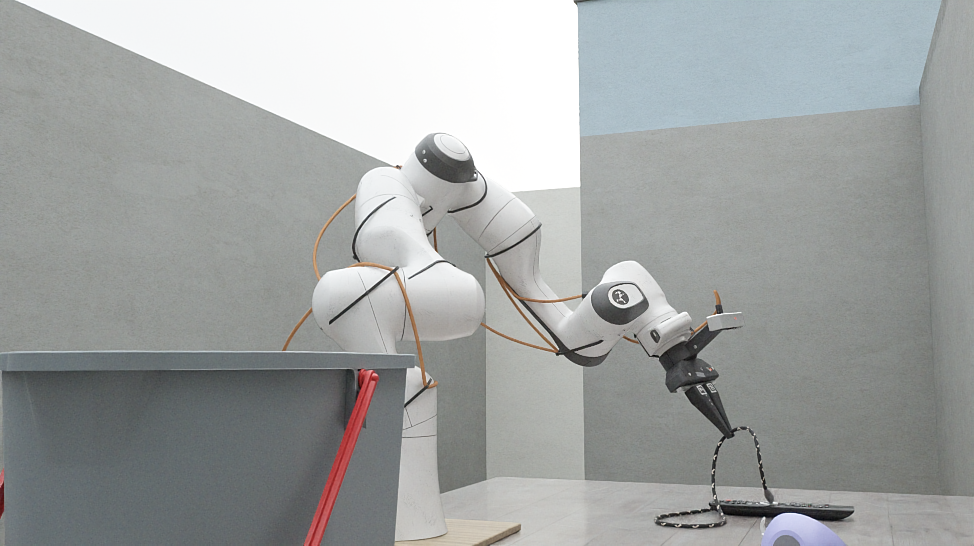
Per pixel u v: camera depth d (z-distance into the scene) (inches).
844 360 256.86
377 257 57.07
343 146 215.16
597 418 280.04
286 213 191.89
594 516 61.54
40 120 133.56
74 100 139.68
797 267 263.54
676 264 275.83
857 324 256.52
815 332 260.23
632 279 66.56
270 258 185.86
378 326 52.36
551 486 76.98
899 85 258.34
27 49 131.92
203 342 165.42
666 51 282.88
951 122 187.41
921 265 252.14
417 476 52.02
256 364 26.85
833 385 257.28
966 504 65.98
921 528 56.43
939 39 202.14
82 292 139.61
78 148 140.03
